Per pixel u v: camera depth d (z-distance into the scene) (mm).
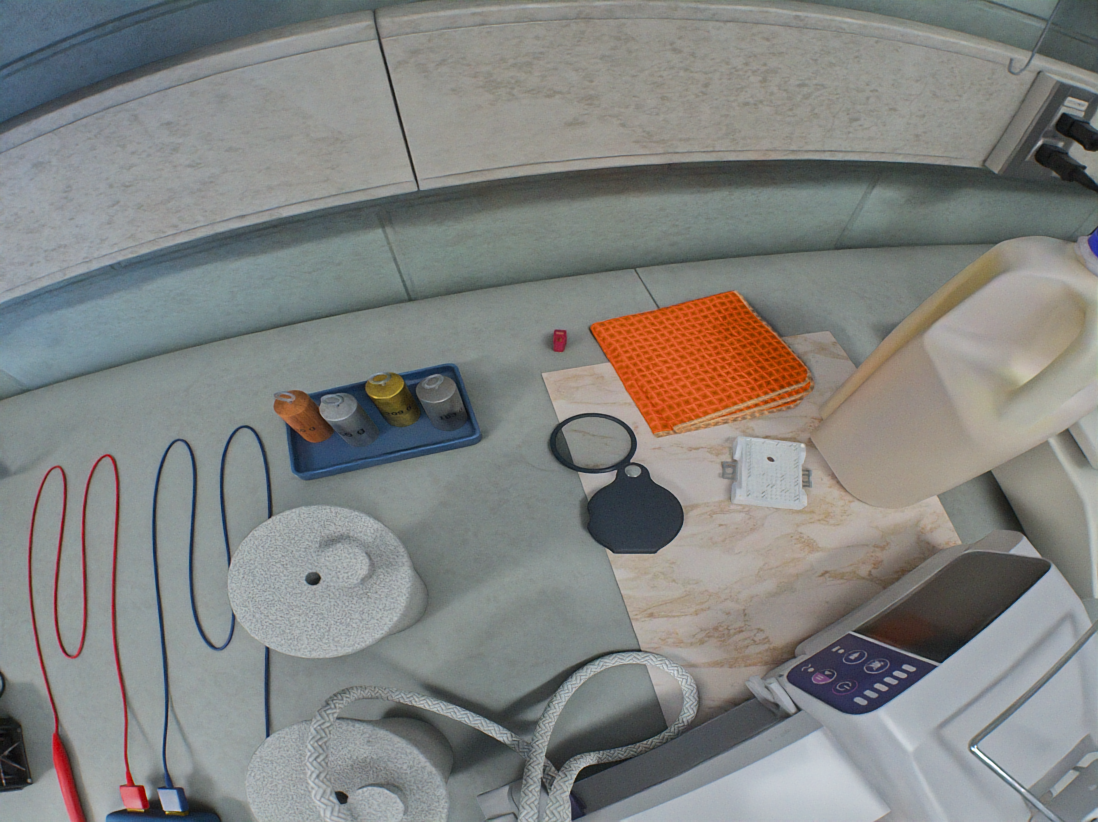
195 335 437
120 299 368
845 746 197
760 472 351
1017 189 412
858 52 223
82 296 351
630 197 389
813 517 342
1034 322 190
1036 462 297
